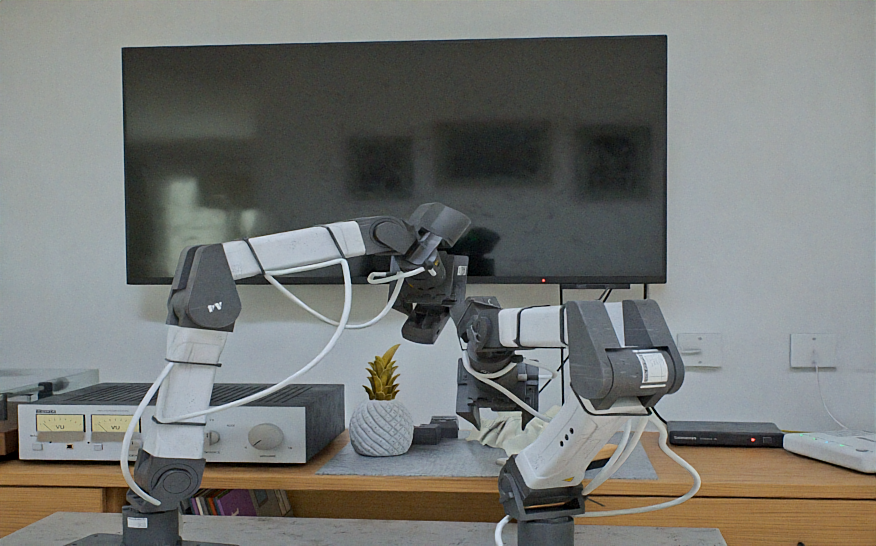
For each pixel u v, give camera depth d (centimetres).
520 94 184.3
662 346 102.0
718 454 163.9
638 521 144.0
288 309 199.9
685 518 143.4
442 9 194.6
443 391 198.0
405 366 198.4
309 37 197.1
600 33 192.2
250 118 188.8
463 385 138.7
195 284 120.2
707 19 190.4
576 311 101.0
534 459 113.8
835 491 141.2
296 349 200.1
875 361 190.6
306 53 187.3
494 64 184.4
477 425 140.2
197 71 189.3
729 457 161.4
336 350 199.5
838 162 189.5
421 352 198.0
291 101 188.0
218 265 121.4
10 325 205.1
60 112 202.1
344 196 187.9
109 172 201.8
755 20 189.6
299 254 128.6
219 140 189.5
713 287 192.6
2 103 203.1
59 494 151.3
